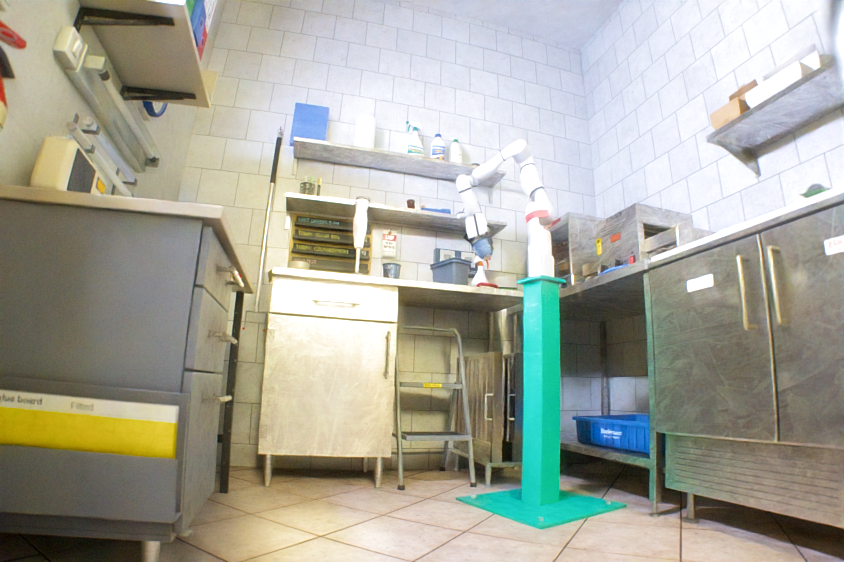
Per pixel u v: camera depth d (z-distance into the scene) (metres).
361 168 2.584
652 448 1.443
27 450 0.694
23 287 0.802
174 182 2.170
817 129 1.524
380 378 1.890
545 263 1.773
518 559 1.064
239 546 1.053
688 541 1.126
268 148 2.456
